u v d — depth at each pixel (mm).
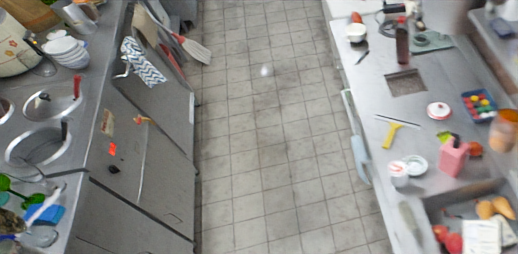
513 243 1155
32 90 1397
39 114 1316
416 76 1481
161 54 2114
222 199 2104
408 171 1189
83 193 1169
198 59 2707
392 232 1806
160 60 2105
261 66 2775
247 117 2473
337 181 2196
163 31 2607
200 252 1918
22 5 1504
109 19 1669
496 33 978
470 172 1207
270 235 1984
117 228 1309
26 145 1278
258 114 2491
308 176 2211
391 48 1571
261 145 2338
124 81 1645
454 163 1114
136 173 1516
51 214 1071
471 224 1139
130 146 1526
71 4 1507
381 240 1984
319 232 2002
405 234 1072
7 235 1027
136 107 1686
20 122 1304
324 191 2153
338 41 1589
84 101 1371
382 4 1671
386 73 1478
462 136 1296
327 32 3042
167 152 1827
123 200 1406
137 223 1432
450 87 1440
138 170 1536
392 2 1777
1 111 1375
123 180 1418
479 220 1248
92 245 1170
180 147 1993
